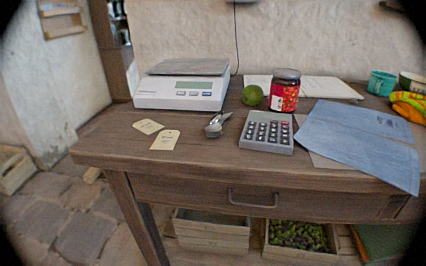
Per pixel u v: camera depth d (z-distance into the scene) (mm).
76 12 1902
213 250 792
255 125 451
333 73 822
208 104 542
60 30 1746
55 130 1657
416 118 459
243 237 708
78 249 1014
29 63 1349
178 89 570
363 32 715
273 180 363
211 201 487
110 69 2518
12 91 1236
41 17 1548
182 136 458
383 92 617
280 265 743
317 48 783
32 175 1533
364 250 719
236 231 694
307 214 456
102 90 2567
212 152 403
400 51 714
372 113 522
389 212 417
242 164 368
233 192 457
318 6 703
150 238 648
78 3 1986
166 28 845
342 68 804
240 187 445
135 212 566
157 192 505
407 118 479
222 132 467
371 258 668
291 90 478
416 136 418
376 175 322
